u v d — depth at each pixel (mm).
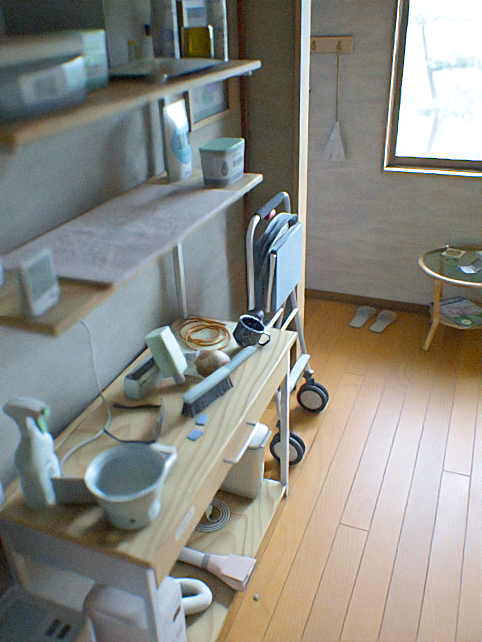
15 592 1250
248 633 1746
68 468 1374
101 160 1501
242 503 2107
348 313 3461
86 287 1060
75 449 1432
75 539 1198
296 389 2810
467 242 3139
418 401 2701
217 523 2024
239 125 2284
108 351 1672
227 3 1972
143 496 1142
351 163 3176
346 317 3419
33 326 947
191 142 1938
